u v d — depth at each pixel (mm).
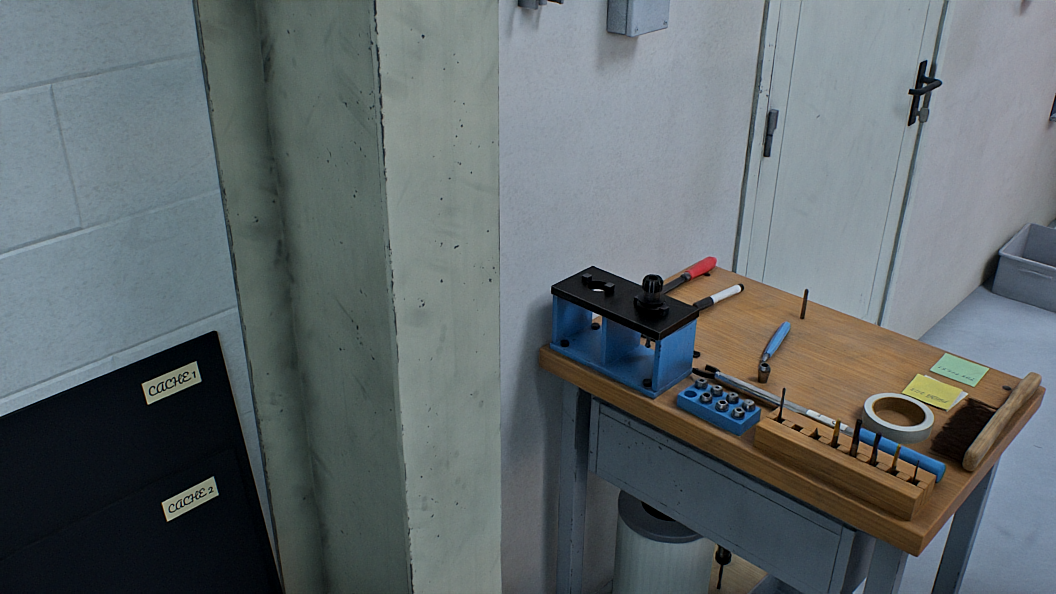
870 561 1509
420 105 1123
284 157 1436
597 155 1659
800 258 2435
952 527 1730
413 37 1080
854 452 1357
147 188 1337
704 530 1601
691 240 1996
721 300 1851
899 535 1296
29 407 1303
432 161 1167
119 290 1356
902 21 2412
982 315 3594
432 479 1379
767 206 2201
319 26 1262
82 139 1246
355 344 1480
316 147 1366
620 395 1585
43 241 1254
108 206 1304
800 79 2112
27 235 1234
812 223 2417
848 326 1767
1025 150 3658
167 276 1406
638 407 1565
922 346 1706
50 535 1352
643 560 1846
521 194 1545
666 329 1502
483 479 1473
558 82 1519
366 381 1496
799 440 1390
